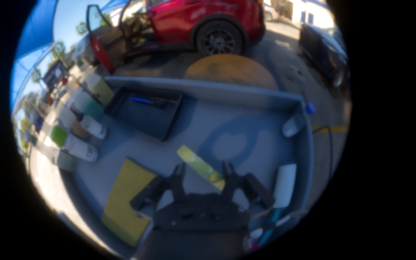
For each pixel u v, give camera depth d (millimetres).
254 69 745
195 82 304
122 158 259
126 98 437
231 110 293
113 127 348
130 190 185
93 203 135
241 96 263
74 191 129
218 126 272
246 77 708
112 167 240
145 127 318
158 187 88
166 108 351
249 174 81
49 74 829
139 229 97
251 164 180
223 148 229
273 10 2939
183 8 1153
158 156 251
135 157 258
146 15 2413
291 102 191
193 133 276
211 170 115
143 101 384
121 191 181
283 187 82
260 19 919
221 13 1031
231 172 98
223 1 903
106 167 240
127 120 353
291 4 4914
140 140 293
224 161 127
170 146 265
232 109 294
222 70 817
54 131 127
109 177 216
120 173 220
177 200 62
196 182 190
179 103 311
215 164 209
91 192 166
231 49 1393
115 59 1536
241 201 127
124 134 318
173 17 1304
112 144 298
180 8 1163
